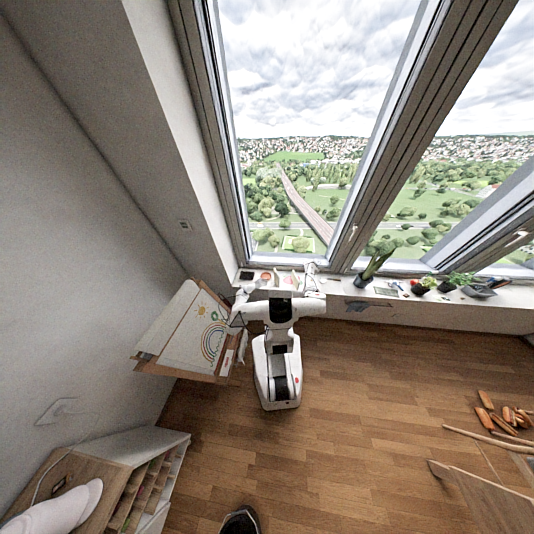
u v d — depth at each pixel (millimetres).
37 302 545
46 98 531
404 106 666
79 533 460
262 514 866
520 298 1287
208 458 1036
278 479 962
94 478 545
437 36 528
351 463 1005
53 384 597
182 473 987
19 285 503
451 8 483
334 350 1584
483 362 1452
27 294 521
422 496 896
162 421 1187
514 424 1095
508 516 585
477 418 1152
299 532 821
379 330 1743
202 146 838
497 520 613
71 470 559
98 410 762
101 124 616
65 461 576
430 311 1446
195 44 599
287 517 857
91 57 479
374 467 989
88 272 692
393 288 1420
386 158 811
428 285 1242
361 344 1625
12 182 476
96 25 431
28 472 538
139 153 686
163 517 771
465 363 1451
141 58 471
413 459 1009
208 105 734
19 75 471
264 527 835
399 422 1151
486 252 1183
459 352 1531
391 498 895
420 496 897
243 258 1595
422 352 1543
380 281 1499
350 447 1061
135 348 573
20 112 479
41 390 565
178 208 890
